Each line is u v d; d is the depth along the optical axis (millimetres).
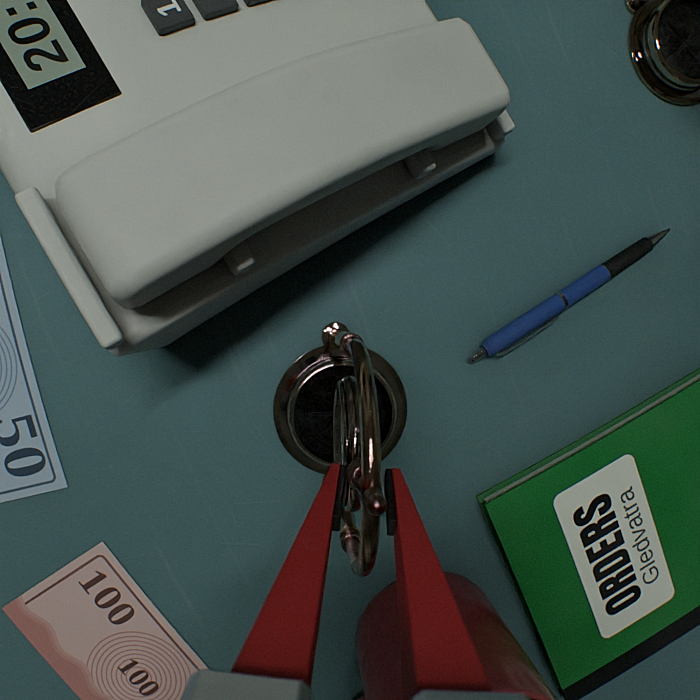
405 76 173
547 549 260
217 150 148
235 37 188
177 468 246
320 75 158
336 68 161
